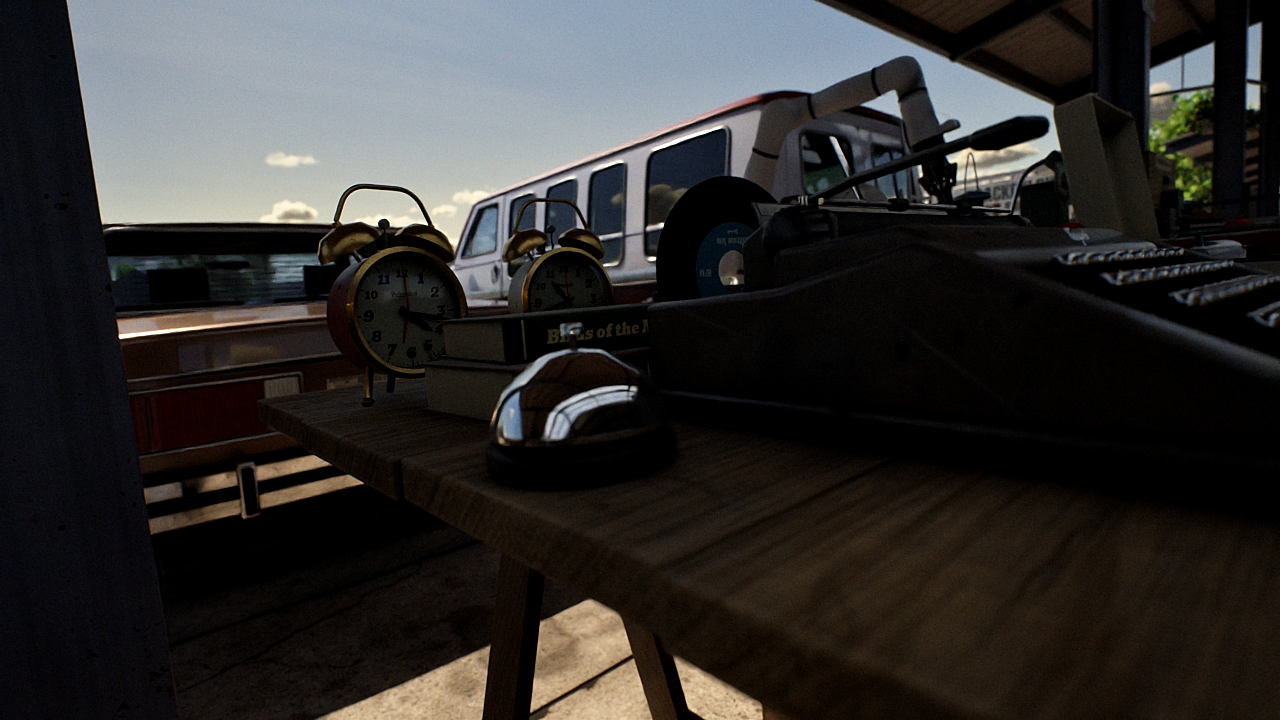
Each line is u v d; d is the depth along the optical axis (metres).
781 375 0.283
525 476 0.240
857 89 1.528
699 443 0.295
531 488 0.244
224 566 2.202
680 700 0.840
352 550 2.258
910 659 0.117
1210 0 9.963
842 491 0.213
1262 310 0.226
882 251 0.259
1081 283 0.265
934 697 0.107
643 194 3.972
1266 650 0.111
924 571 0.151
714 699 1.279
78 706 0.659
